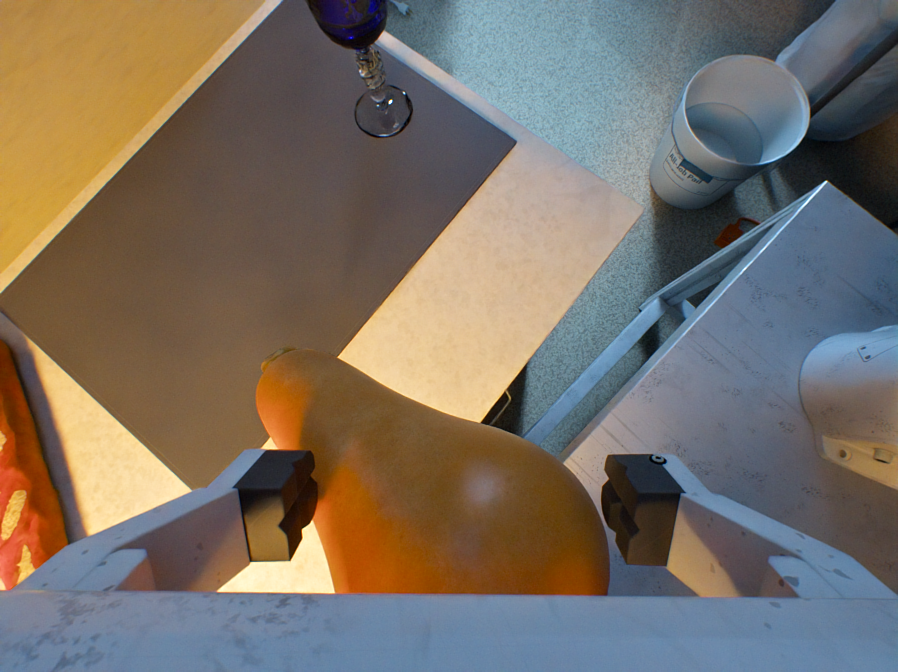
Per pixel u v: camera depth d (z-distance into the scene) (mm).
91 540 63
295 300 320
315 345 314
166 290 325
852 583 57
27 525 281
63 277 330
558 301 317
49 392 320
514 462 90
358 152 338
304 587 291
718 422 484
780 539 65
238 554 80
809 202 522
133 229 334
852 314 498
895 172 1127
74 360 319
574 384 932
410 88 345
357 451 98
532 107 1196
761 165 879
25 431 300
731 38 1208
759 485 471
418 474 88
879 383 403
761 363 493
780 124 957
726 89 995
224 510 76
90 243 334
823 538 460
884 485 467
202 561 74
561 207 329
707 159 909
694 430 483
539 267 321
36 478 292
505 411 1063
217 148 343
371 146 338
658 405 489
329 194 333
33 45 298
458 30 1245
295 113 345
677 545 80
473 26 1245
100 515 304
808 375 478
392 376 312
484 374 310
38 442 307
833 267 508
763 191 1132
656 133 1170
